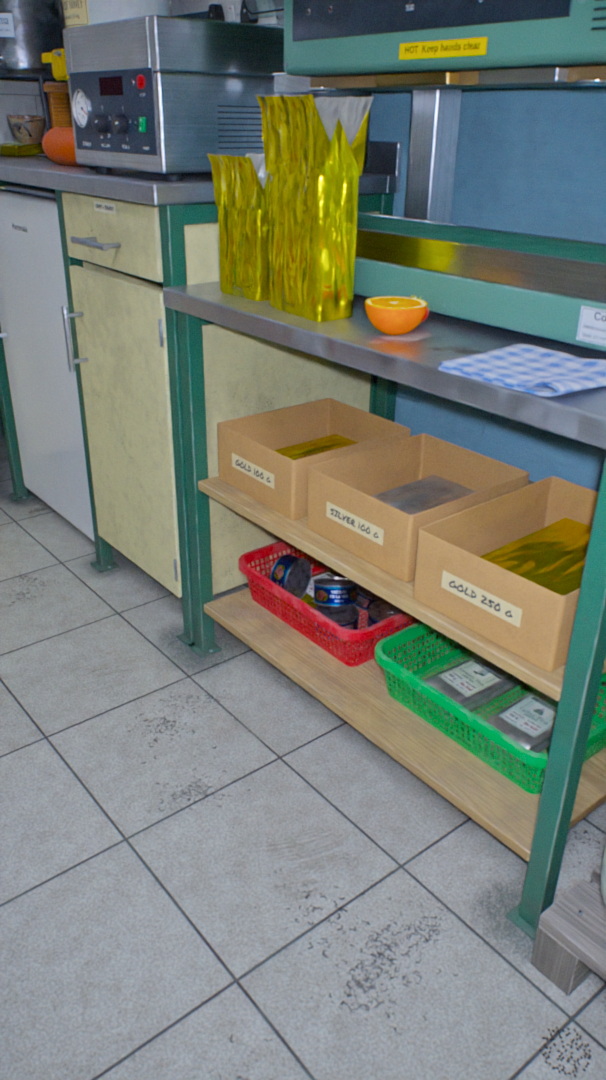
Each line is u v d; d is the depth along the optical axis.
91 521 2.062
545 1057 0.995
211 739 1.496
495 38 1.007
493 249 1.074
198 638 1.732
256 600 1.686
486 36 1.016
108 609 1.886
